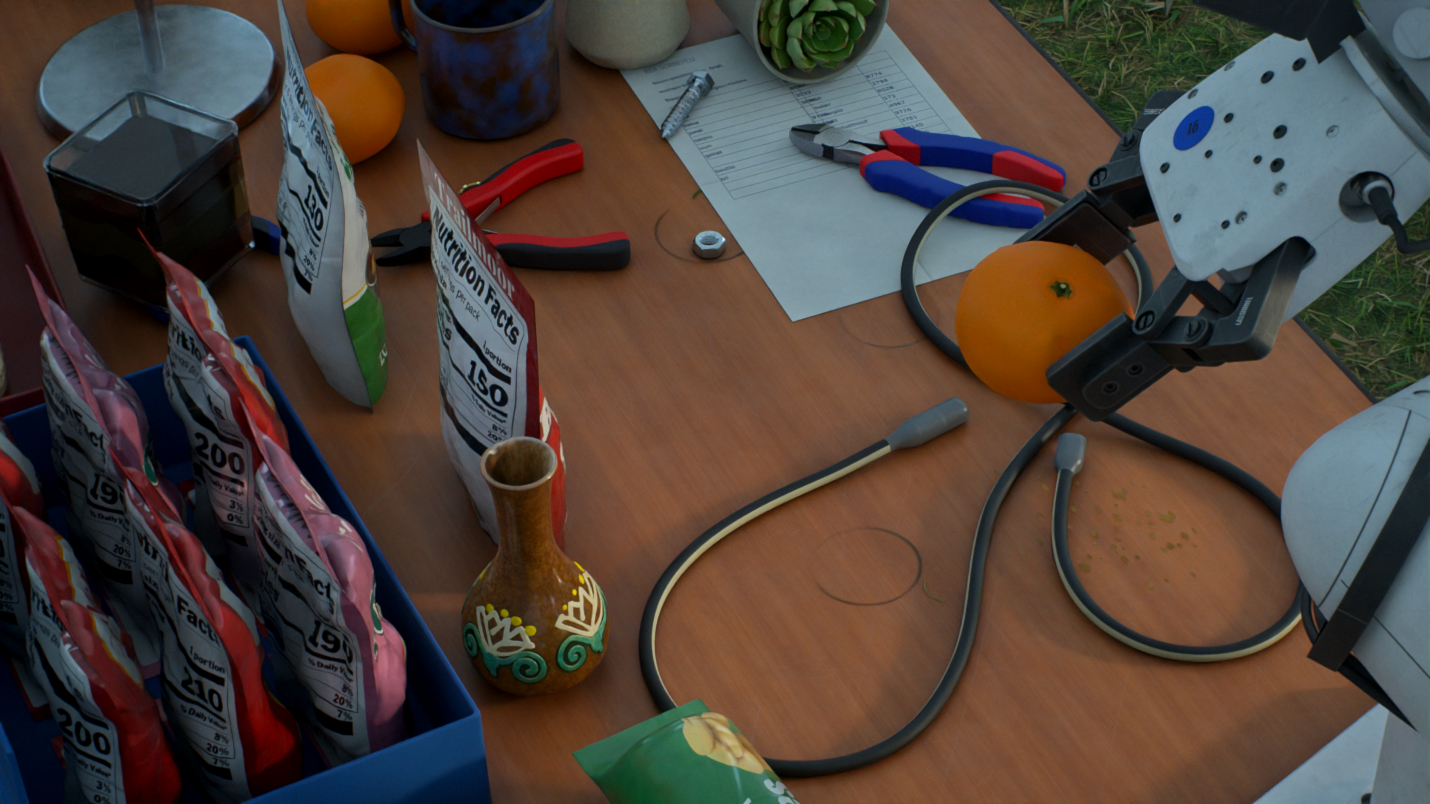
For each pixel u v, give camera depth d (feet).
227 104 5.617
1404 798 3.910
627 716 4.507
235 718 4.119
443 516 4.836
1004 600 4.669
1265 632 4.570
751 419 4.991
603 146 5.555
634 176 5.485
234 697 4.091
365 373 4.993
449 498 4.866
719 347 5.127
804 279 5.253
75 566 4.134
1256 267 3.515
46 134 5.631
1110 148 5.518
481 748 4.255
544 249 5.259
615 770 4.223
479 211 5.383
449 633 4.643
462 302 4.510
